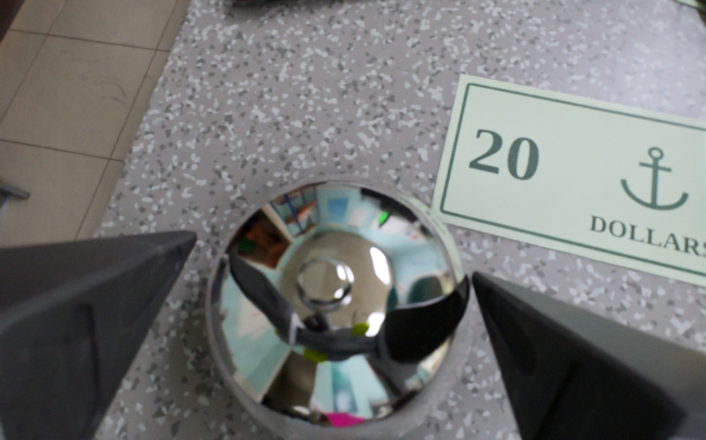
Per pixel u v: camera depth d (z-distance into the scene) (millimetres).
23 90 1336
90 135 1266
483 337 123
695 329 120
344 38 162
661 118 142
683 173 136
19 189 1171
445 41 159
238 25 167
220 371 92
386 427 85
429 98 151
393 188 102
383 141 146
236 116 153
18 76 1357
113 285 58
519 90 149
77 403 55
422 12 164
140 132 153
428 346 83
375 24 163
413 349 82
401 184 140
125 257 65
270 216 94
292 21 166
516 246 131
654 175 136
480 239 133
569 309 77
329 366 78
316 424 82
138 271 66
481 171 140
